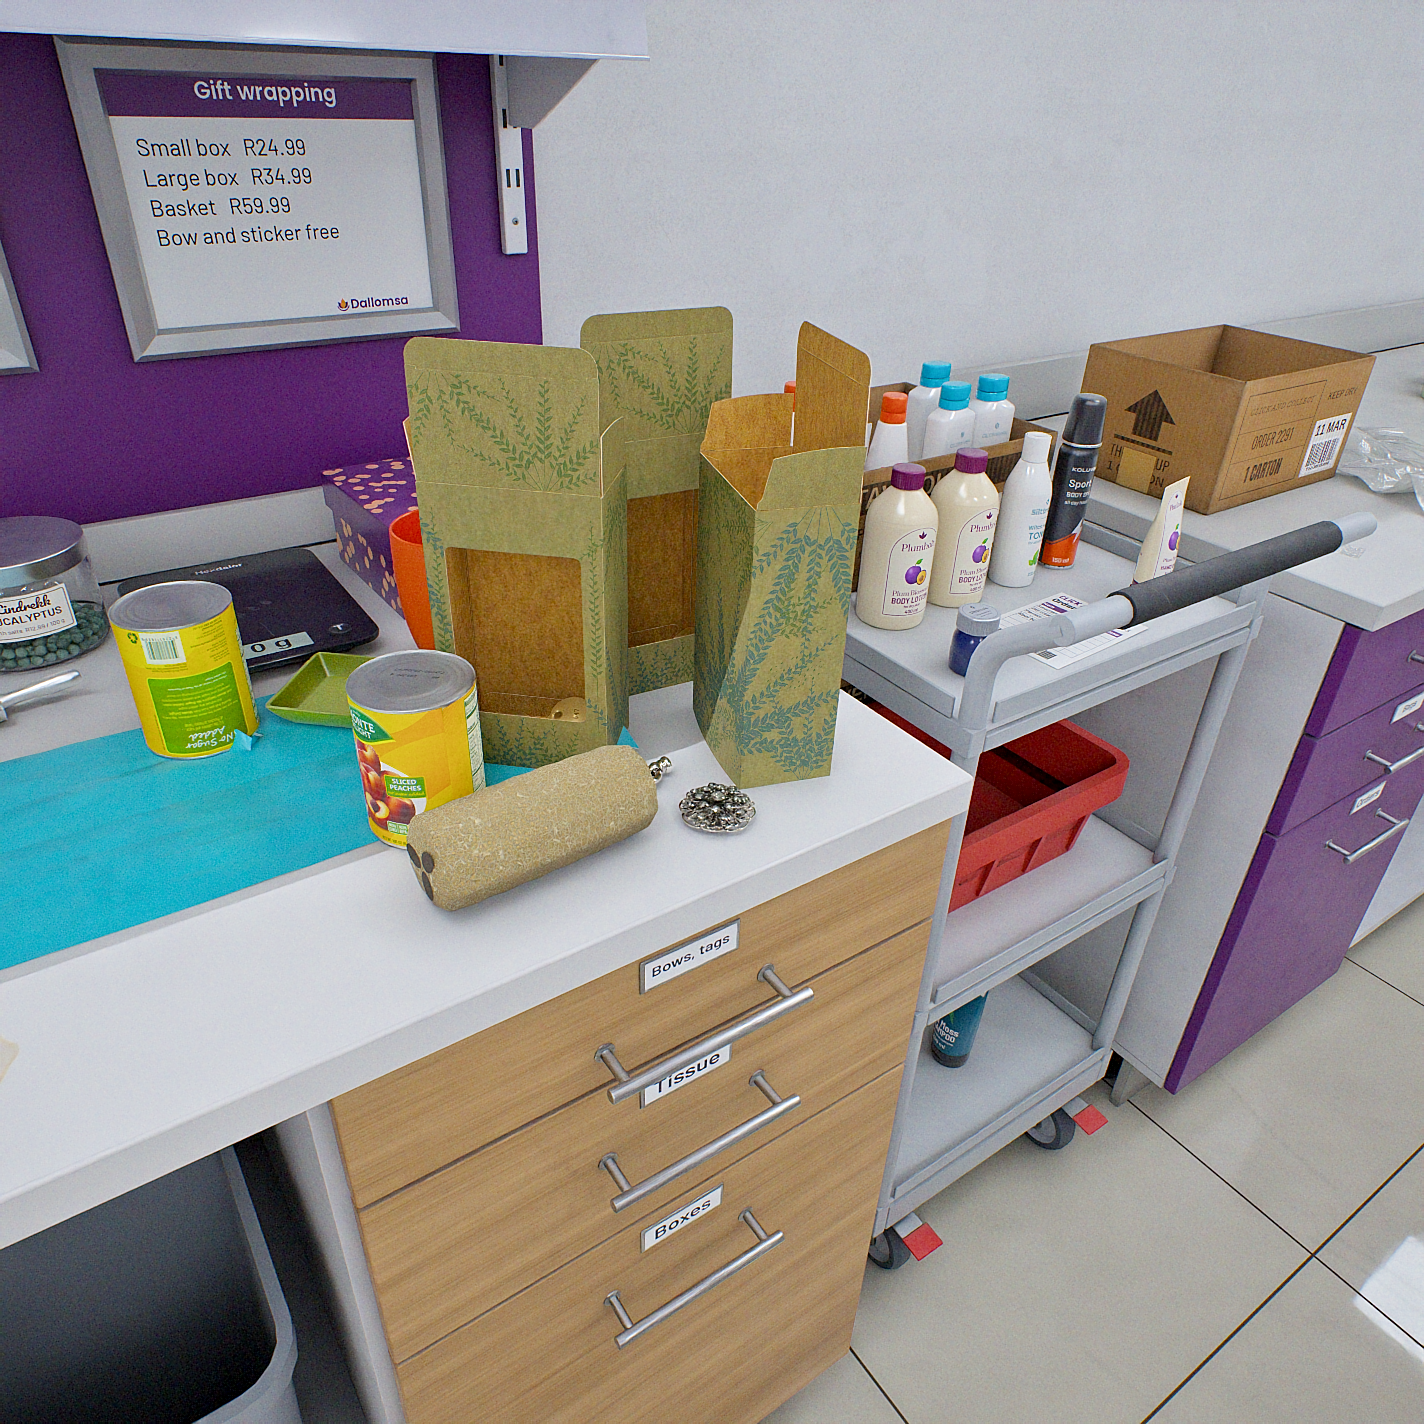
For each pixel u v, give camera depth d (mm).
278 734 754
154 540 969
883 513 975
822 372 656
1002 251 1454
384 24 675
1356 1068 1668
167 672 688
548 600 739
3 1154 464
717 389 731
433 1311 681
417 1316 673
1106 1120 1433
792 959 735
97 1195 473
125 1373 995
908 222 1338
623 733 754
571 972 590
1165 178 1578
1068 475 1115
